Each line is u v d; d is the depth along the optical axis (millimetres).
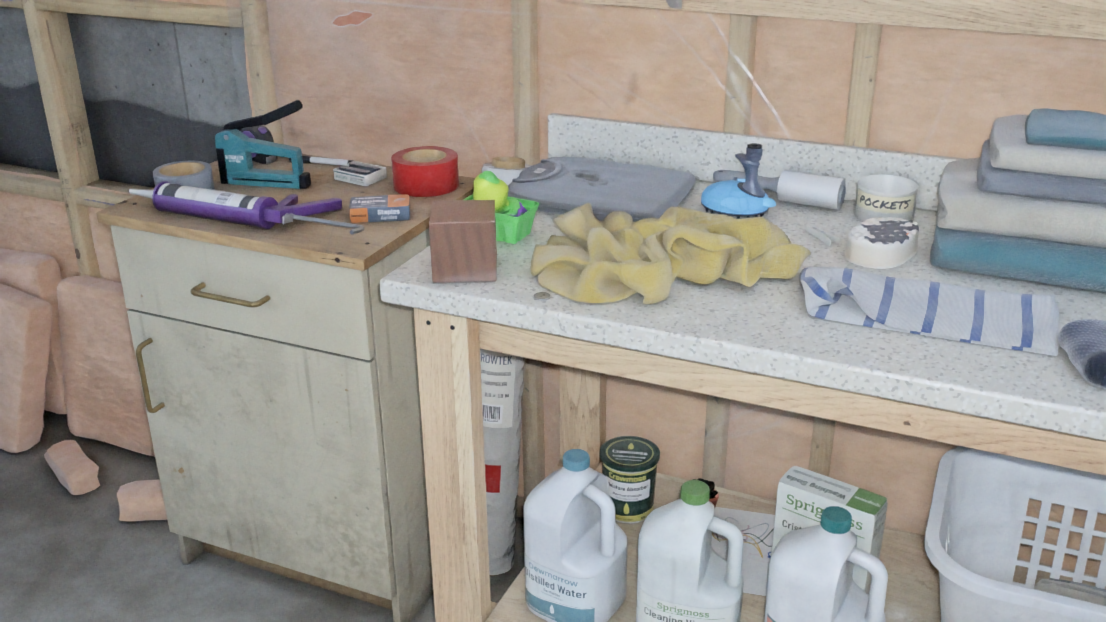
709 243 1495
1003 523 1824
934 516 1629
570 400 2217
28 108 2751
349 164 2139
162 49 2505
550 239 1684
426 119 2144
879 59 1771
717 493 2047
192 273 1948
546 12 1963
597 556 1773
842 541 1587
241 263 1890
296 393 1961
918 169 1775
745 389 1481
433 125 2146
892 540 2012
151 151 2639
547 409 2329
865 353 1349
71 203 2657
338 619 2171
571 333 1466
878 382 1312
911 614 1833
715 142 1898
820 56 1789
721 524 1671
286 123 2292
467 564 1777
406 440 2021
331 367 1900
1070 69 1659
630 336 1430
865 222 1652
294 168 2060
